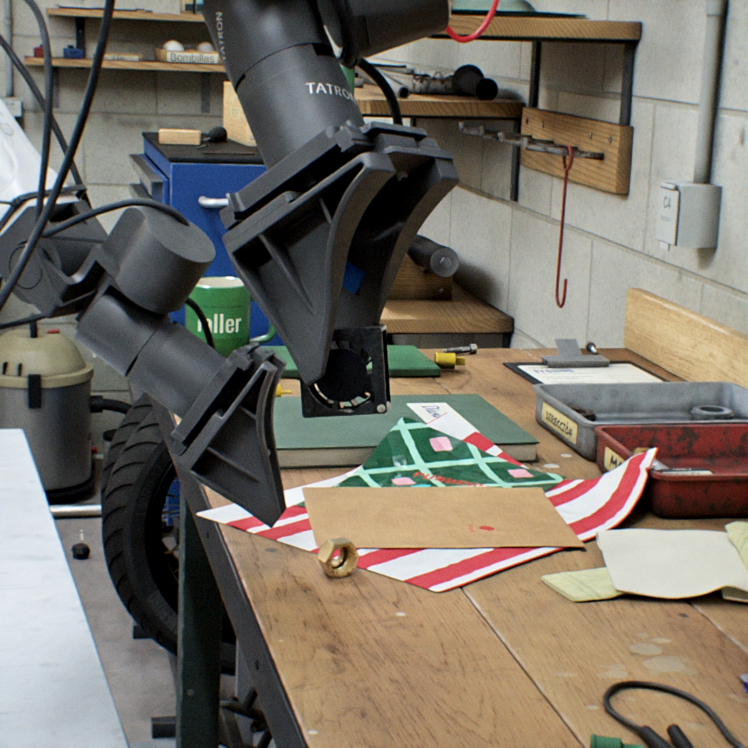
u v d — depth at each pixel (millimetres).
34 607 1232
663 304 2119
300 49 871
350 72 2042
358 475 1562
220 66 4620
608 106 2364
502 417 1739
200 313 1331
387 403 883
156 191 3698
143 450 3064
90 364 4574
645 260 2230
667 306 2106
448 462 1596
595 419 1823
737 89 1952
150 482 3075
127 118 4812
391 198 886
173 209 1257
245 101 881
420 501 1487
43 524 1428
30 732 1024
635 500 1457
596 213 2413
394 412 1743
